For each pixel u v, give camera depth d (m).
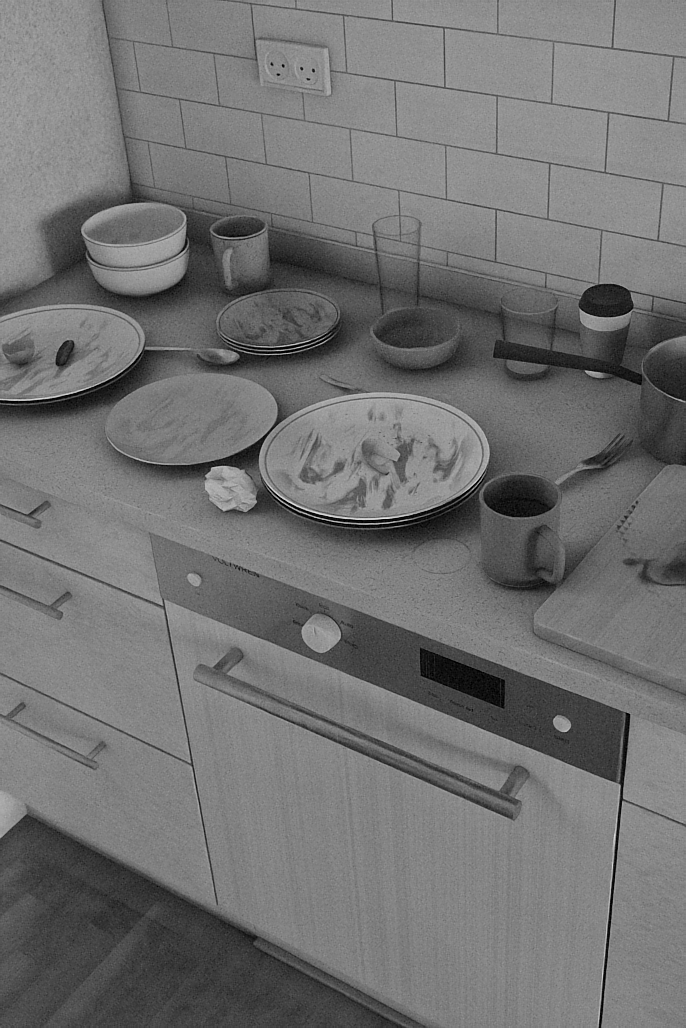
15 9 1.806
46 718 1.950
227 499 1.459
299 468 1.507
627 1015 1.527
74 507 1.620
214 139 1.951
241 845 1.823
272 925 1.893
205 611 1.570
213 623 1.583
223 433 1.602
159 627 1.653
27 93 1.866
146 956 2.075
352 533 1.432
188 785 1.818
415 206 1.812
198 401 1.668
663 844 1.341
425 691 1.418
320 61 1.763
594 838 1.396
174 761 1.806
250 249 1.868
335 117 1.809
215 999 2.005
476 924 1.603
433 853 1.576
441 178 1.765
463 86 1.674
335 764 1.594
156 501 1.503
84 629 1.757
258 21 1.798
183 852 1.928
